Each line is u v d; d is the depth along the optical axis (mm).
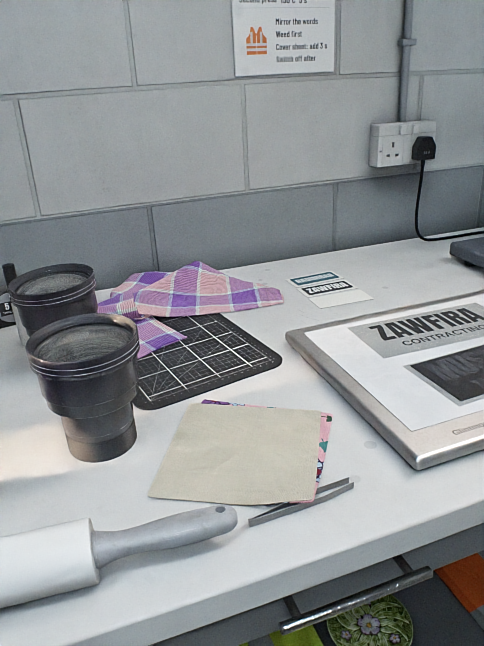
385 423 568
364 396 617
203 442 583
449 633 1084
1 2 822
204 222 1078
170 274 990
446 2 1072
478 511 493
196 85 971
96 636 387
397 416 576
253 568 432
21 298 663
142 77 935
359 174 1157
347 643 1061
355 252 1171
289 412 627
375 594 512
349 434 587
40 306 662
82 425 543
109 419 548
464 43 1121
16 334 869
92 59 897
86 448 556
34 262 994
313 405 642
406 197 1221
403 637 1067
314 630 1089
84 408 521
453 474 520
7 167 916
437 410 582
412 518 472
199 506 499
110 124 947
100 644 391
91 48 890
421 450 524
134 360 547
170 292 960
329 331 773
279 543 455
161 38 921
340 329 777
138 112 955
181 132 995
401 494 500
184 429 607
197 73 964
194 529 430
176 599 409
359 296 940
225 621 516
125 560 446
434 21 1079
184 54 944
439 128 1181
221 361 747
